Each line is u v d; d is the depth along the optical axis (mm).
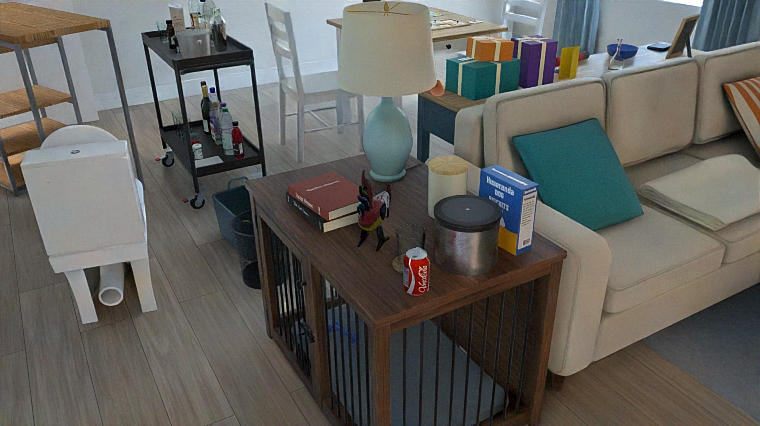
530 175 2340
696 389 2244
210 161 3539
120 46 4969
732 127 3078
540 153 2327
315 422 2126
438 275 1680
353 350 2325
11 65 4418
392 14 2128
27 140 3784
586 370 2337
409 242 1834
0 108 3628
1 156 3582
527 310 1851
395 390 2138
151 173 3963
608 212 2341
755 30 4551
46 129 3951
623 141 2714
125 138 4512
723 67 2921
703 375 2298
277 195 2118
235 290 2818
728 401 2191
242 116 4909
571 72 2939
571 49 2937
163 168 4031
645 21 5423
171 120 4844
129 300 2759
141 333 2556
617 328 2194
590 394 2228
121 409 2187
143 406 2199
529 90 2432
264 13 5438
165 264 3016
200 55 3209
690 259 2218
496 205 1699
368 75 1940
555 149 2337
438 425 2002
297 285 1922
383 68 1922
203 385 2288
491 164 2447
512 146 2420
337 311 2535
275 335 2437
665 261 2182
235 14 5317
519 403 2141
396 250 1795
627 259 2179
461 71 2725
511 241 1758
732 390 2230
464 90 2743
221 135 3597
